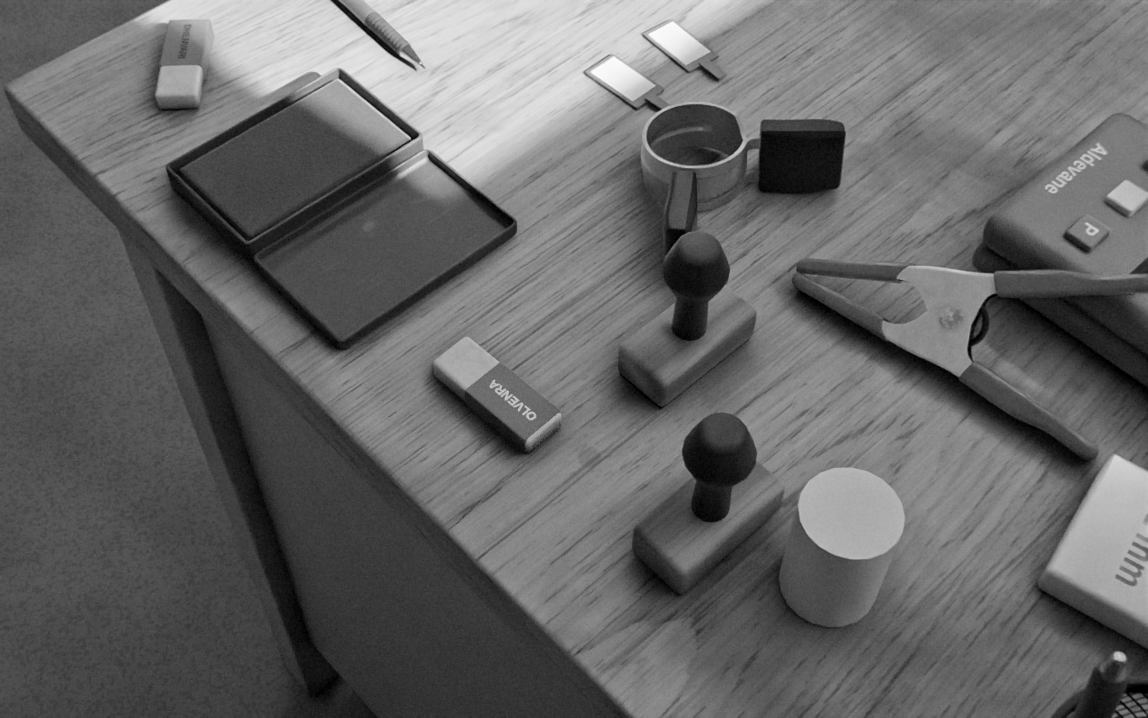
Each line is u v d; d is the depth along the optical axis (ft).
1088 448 1.918
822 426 1.991
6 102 5.916
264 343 2.082
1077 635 1.793
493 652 2.542
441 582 2.544
